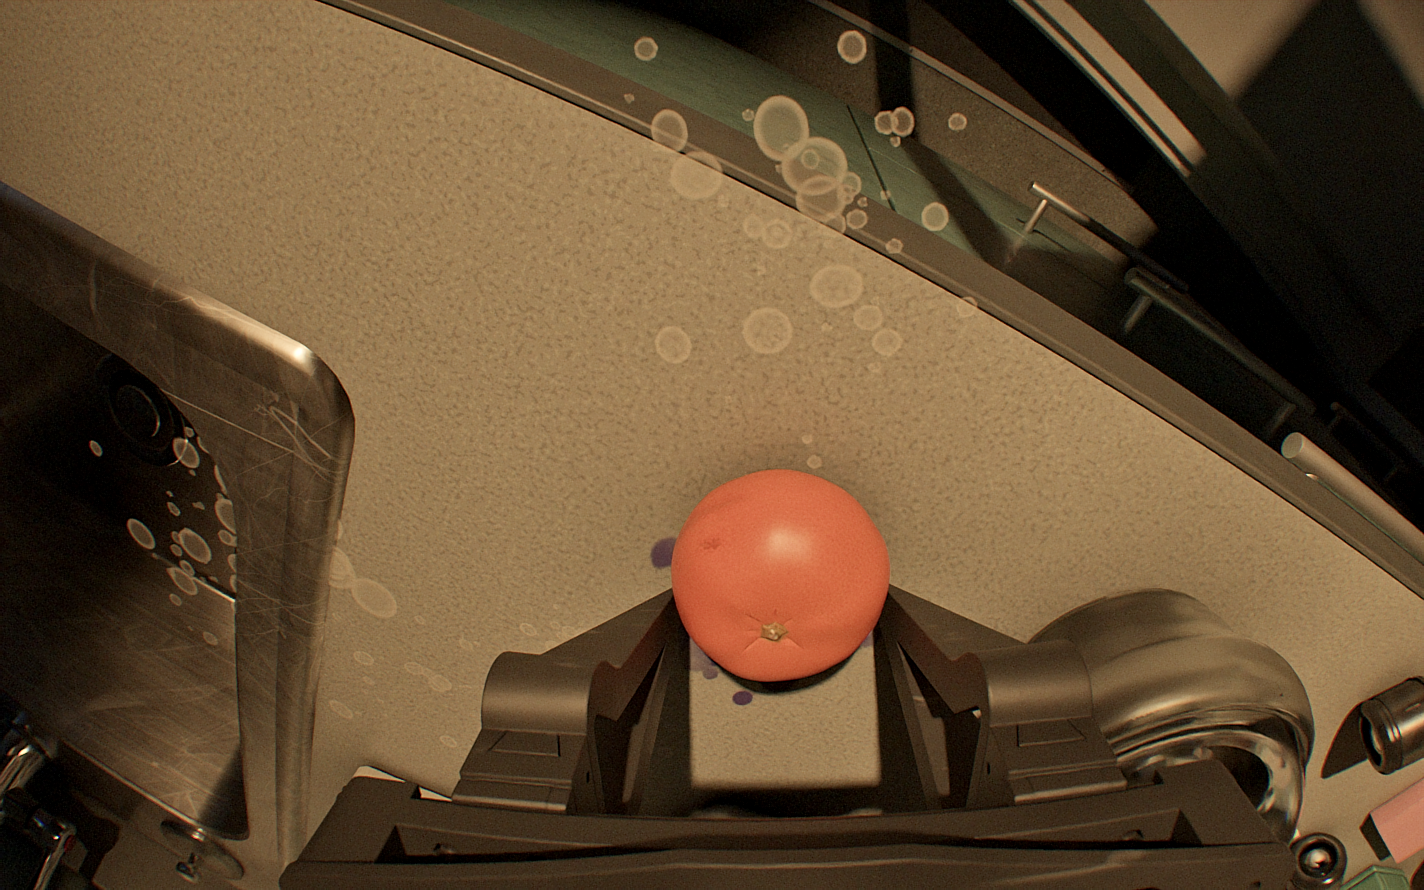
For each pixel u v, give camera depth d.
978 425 0.174
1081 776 0.101
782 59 0.948
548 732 0.121
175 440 0.438
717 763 0.251
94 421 0.445
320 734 0.283
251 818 0.346
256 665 0.261
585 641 0.155
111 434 0.448
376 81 0.149
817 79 0.955
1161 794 0.094
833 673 0.221
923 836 0.095
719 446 0.185
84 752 0.368
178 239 0.174
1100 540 0.186
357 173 0.160
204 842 0.379
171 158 0.162
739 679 0.226
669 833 0.099
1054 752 0.107
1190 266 1.002
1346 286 0.799
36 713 0.364
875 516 0.190
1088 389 0.165
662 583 0.210
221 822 0.384
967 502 0.185
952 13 0.885
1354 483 0.254
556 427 0.188
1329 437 0.571
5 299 0.403
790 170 0.171
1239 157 0.779
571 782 0.109
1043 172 0.973
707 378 0.176
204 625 0.482
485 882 0.082
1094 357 0.167
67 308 0.187
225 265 0.176
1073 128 0.934
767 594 0.158
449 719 0.259
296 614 0.236
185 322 0.182
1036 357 0.163
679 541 0.175
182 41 0.147
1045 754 0.107
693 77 0.490
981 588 0.198
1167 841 0.093
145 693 0.421
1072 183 0.974
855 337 0.167
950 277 0.158
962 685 0.129
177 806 0.379
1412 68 0.592
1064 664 0.118
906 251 0.158
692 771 0.255
